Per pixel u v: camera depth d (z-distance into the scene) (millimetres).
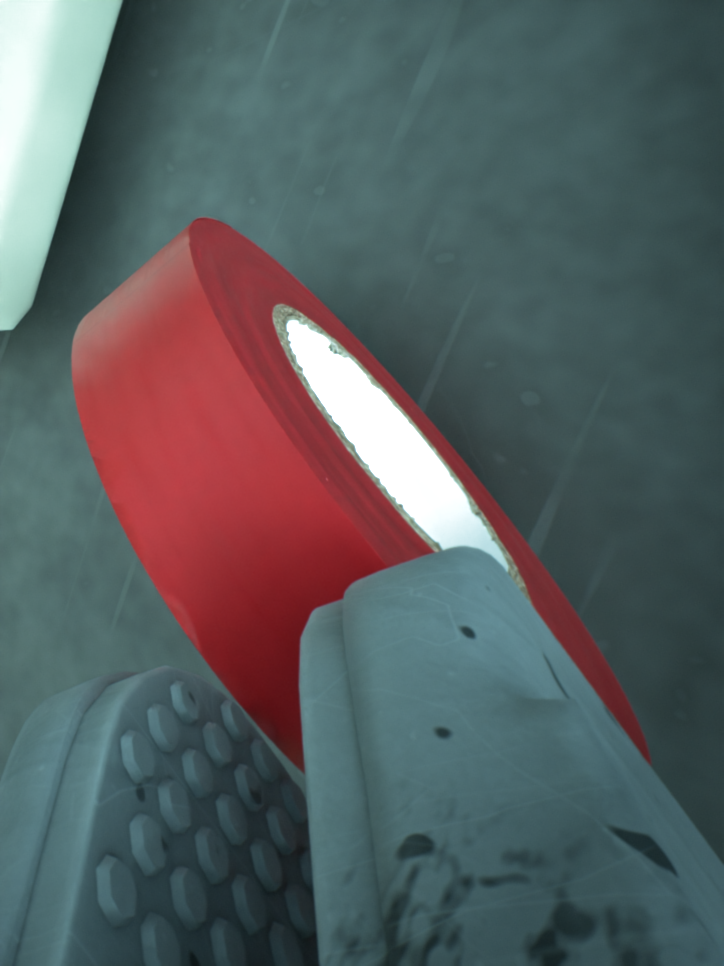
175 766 57
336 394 118
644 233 118
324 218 142
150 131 164
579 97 123
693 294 115
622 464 117
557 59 125
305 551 69
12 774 55
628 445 117
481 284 128
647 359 117
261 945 55
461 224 130
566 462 121
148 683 59
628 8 121
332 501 68
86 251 170
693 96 117
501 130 128
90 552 165
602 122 122
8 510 178
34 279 156
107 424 83
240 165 152
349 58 142
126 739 53
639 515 116
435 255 132
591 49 123
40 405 175
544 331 123
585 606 119
